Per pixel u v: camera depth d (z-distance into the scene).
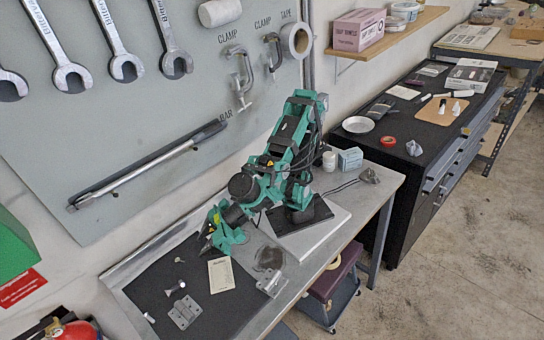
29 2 0.516
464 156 1.652
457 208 2.072
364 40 1.166
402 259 1.664
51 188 0.680
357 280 1.655
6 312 0.750
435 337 1.478
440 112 1.444
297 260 0.920
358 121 1.461
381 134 1.374
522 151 2.440
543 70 3.049
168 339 0.778
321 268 0.891
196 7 0.754
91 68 0.643
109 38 0.622
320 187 1.155
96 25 0.619
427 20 1.384
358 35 1.127
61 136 0.653
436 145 1.270
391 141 1.319
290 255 0.937
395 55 1.740
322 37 1.205
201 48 0.808
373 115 1.449
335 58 1.326
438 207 1.861
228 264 0.932
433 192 1.520
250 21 0.887
